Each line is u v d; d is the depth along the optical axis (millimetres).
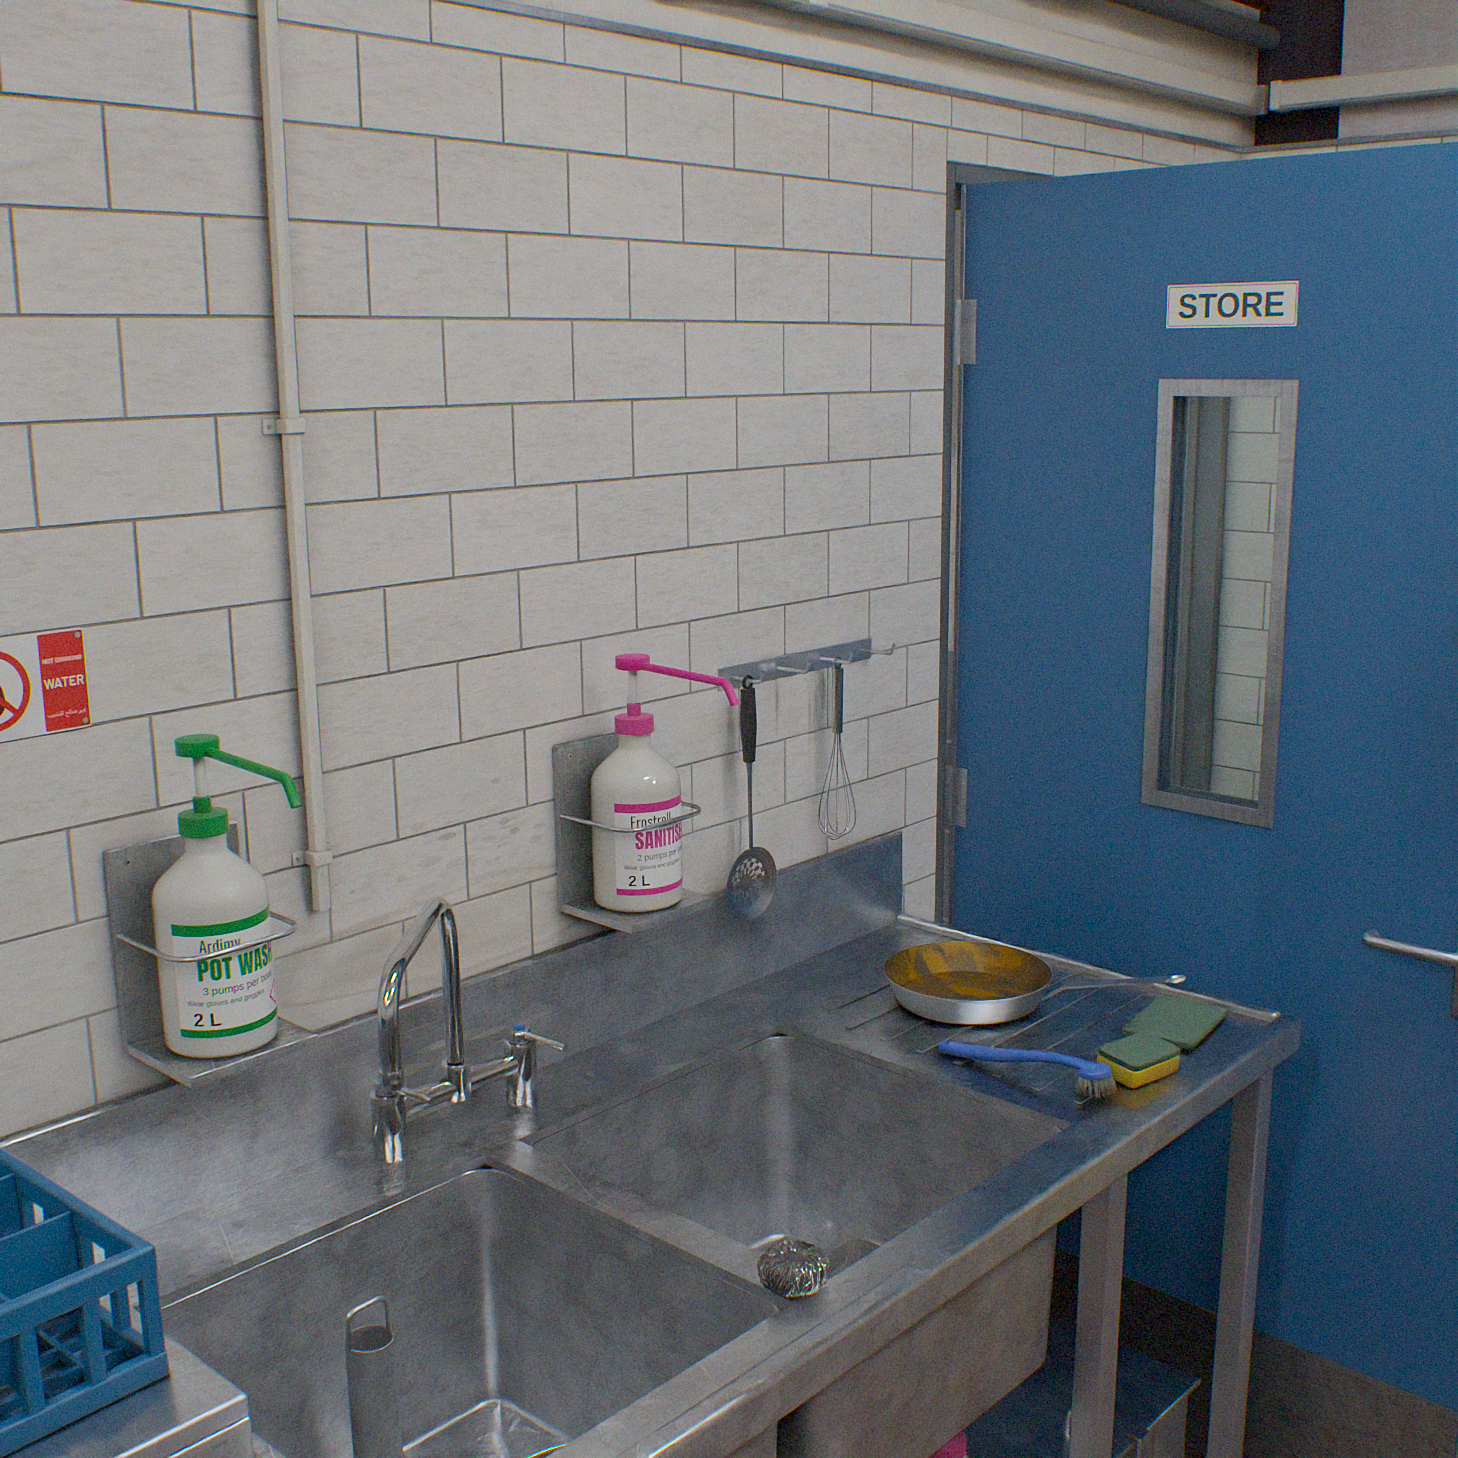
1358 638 2243
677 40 2092
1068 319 2481
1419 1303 2332
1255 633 3400
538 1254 1879
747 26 2191
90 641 1632
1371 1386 2405
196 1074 1635
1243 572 3396
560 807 2121
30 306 1539
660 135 2099
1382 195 2121
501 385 1968
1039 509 2573
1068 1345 2499
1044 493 2562
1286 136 3242
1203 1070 2094
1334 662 2273
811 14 2270
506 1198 1905
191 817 1651
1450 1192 2274
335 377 1797
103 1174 1709
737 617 2336
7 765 1586
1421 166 2079
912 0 2353
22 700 1586
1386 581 2203
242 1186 1839
